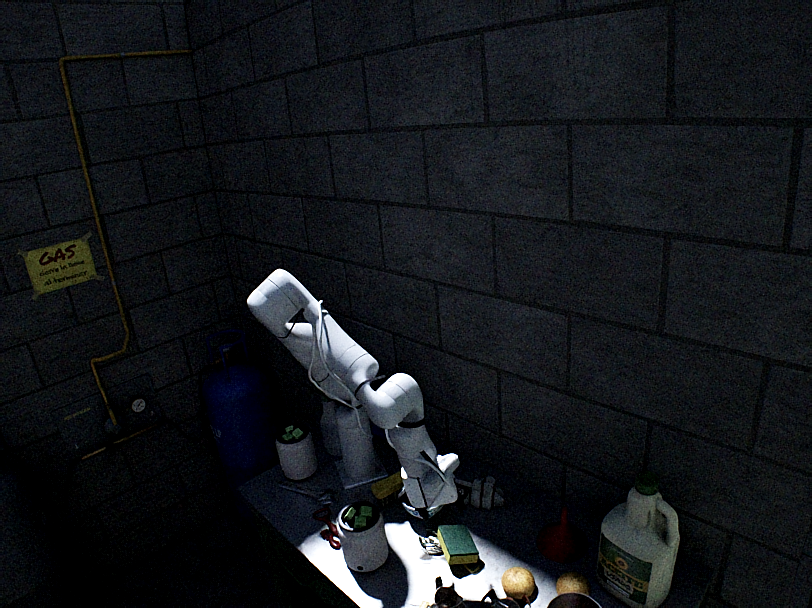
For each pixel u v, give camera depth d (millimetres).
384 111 1319
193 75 2054
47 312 1816
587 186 982
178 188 2107
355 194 1510
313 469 1456
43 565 1650
